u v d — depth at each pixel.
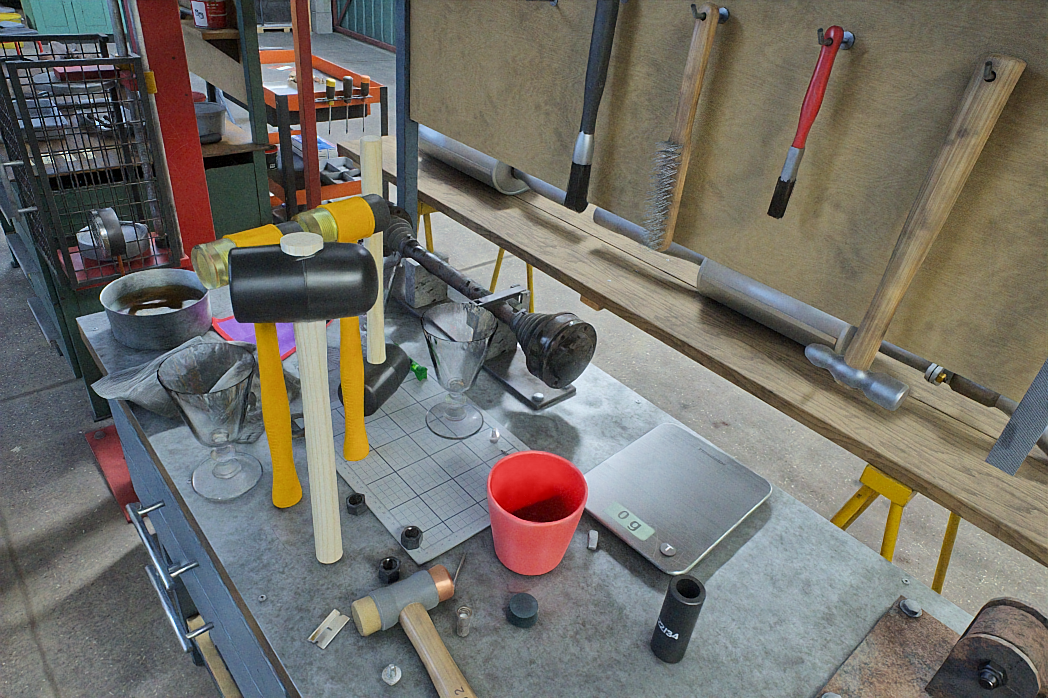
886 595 0.752
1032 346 0.602
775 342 1.441
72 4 6.403
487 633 0.668
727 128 0.761
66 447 2.072
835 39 0.619
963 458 1.168
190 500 0.774
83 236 1.682
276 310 0.526
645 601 0.716
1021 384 0.617
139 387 0.872
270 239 0.611
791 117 0.703
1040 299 0.587
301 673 0.616
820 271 0.729
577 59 0.895
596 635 0.677
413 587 0.663
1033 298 0.591
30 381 2.316
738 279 1.442
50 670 1.500
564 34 0.899
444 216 3.856
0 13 6.215
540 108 0.972
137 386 0.874
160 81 1.568
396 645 0.648
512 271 3.353
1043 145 0.554
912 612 0.725
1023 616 0.612
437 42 1.104
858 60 0.639
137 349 1.006
